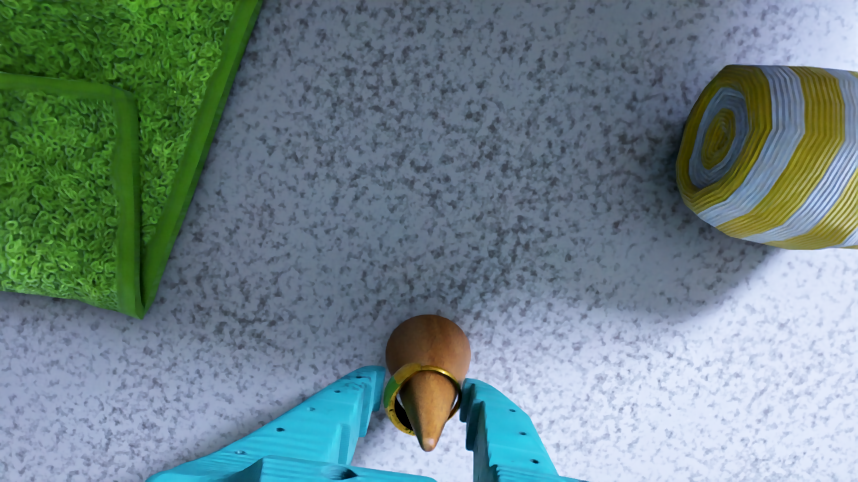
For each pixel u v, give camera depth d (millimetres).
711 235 141
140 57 129
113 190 131
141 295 141
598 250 142
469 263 143
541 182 139
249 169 139
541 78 134
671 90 134
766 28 131
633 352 146
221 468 67
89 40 126
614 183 138
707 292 143
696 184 119
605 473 153
